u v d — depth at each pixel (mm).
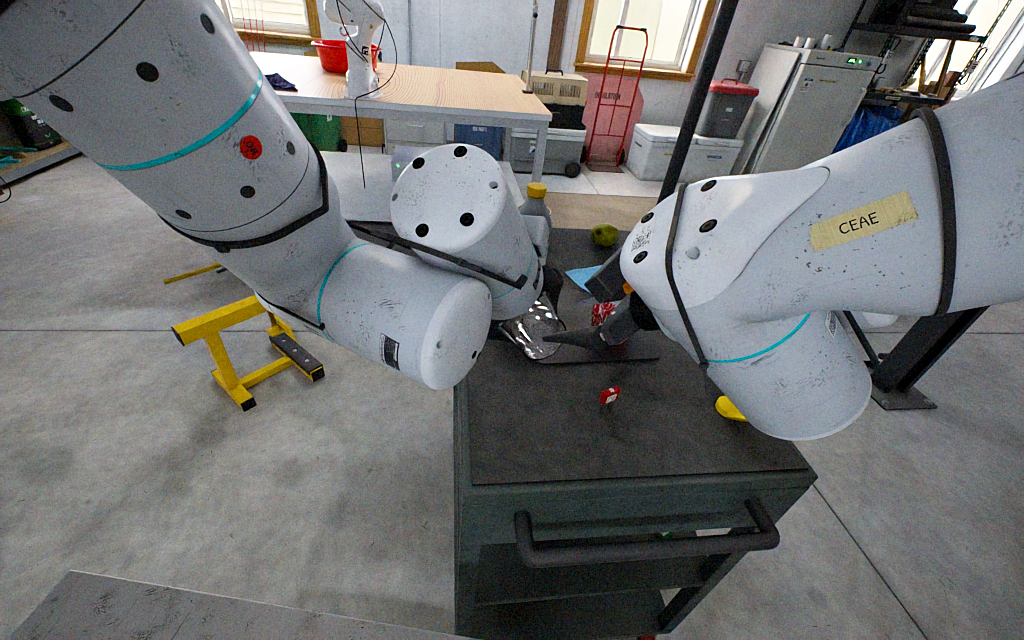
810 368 289
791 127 3890
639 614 980
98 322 1839
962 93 4741
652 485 555
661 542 540
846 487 1515
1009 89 182
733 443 616
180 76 197
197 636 475
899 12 3666
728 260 246
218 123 219
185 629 479
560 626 946
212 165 227
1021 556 1366
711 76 1979
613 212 3370
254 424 1498
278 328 1618
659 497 574
